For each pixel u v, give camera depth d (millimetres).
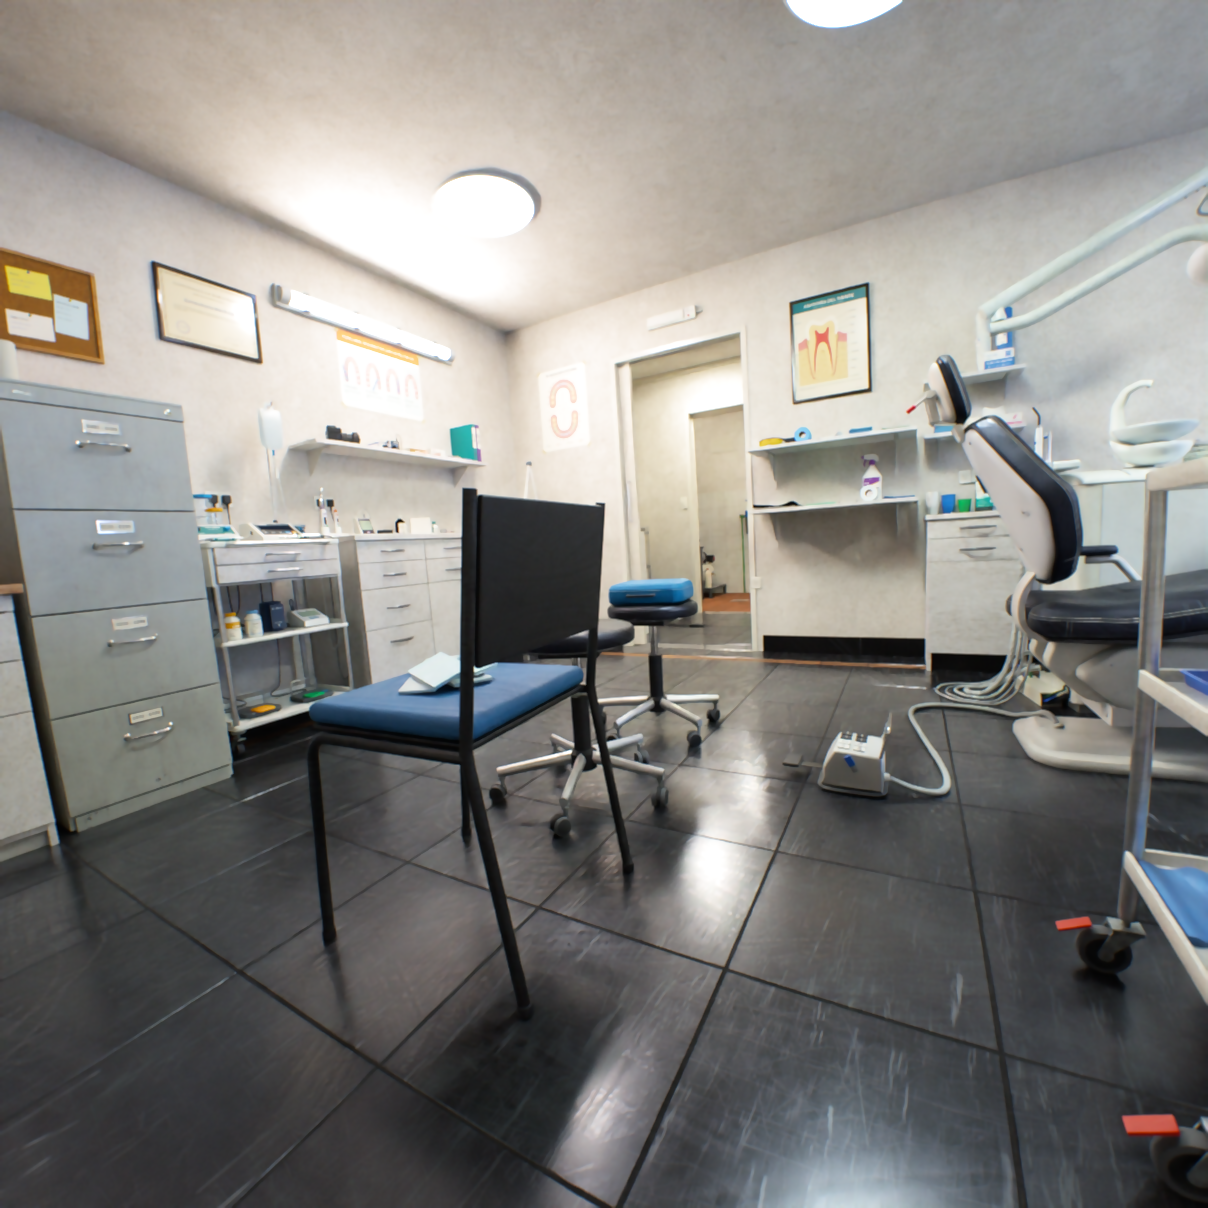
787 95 2025
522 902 1135
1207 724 580
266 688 2631
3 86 1671
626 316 3682
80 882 1276
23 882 1281
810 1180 588
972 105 2094
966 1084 680
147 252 2170
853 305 2998
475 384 3912
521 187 2467
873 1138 626
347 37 1665
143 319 2168
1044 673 2237
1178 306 2344
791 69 1904
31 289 1853
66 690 1520
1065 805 1351
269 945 1035
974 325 2742
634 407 5660
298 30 1623
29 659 1507
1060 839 1207
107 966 986
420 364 3466
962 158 2417
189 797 1760
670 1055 761
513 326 4062
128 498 1650
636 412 5657
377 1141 660
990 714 2057
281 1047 803
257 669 2594
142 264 2157
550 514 936
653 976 910
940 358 1656
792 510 3048
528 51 1775
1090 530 1902
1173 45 1791
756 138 2253
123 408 1634
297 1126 681
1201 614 1324
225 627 2110
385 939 1040
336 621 2536
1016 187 2571
